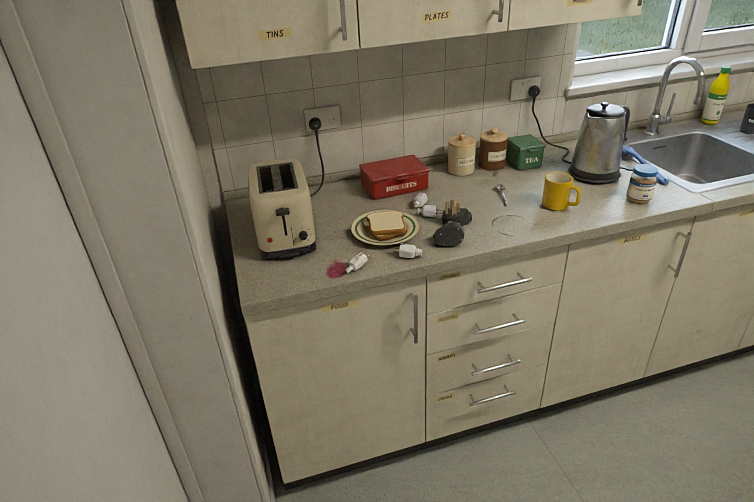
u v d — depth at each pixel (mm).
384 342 1559
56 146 784
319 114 1727
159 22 1288
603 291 1730
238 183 1780
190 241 945
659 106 2027
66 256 784
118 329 978
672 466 1887
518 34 1799
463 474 1899
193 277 977
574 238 1536
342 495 1854
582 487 1837
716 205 1642
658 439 1981
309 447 1702
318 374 1548
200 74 1572
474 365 1715
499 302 1614
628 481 1847
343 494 1857
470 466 1924
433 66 1769
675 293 1849
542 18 1471
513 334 1709
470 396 1795
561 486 1844
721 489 1807
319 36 1324
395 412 1738
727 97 2211
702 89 1831
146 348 1027
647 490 1817
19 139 699
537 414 2097
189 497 1264
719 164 2037
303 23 1297
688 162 2140
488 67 1829
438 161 1955
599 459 1923
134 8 745
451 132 1917
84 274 849
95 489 710
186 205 909
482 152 1876
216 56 1278
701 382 2196
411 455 1974
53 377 651
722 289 1918
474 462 1937
